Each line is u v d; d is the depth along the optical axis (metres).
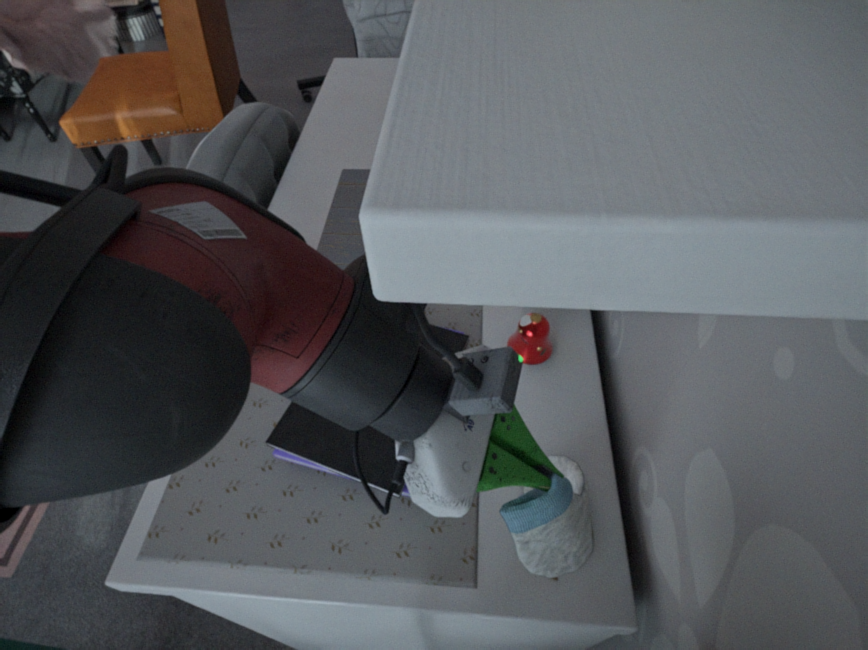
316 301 0.262
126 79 1.759
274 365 0.261
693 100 0.121
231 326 0.164
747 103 0.120
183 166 2.285
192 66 1.600
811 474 0.280
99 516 1.307
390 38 1.356
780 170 0.103
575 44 0.142
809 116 0.115
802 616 0.282
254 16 3.343
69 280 0.130
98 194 0.162
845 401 0.257
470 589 0.498
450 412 0.312
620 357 0.637
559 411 0.616
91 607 1.175
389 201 0.101
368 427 0.579
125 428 0.137
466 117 0.120
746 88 0.124
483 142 0.113
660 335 0.508
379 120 1.051
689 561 0.423
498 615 0.483
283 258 0.253
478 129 0.117
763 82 0.126
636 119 0.117
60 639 1.137
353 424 0.297
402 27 1.328
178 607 1.169
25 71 2.243
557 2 0.162
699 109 0.119
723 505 0.372
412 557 0.517
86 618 1.161
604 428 0.600
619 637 0.594
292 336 0.255
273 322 0.245
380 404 0.286
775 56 0.134
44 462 0.131
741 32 0.144
